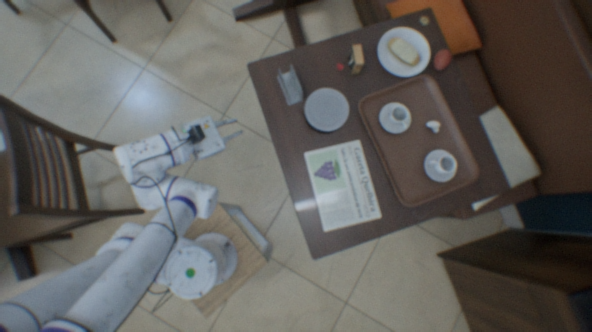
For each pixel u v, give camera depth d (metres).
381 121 1.137
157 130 1.903
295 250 1.810
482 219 1.859
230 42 2.001
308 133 1.147
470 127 1.163
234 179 1.866
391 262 1.810
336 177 1.116
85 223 1.588
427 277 1.801
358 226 1.098
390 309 1.770
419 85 1.180
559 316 1.019
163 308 1.746
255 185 1.863
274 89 1.170
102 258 0.791
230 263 1.153
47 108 1.910
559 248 1.317
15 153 0.983
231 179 1.866
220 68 1.973
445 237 1.838
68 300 0.623
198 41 1.998
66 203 1.237
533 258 1.301
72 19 2.004
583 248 1.240
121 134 1.894
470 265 1.460
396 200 1.115
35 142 1.154
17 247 1.706
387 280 1.794
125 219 1.817
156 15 2.020
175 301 1.753
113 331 0.512
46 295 0.596
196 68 1.969
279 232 1.824
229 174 1.870
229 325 1.740
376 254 1.815
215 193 0.901
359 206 1.102
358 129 1.153
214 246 1.064
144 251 0.654
